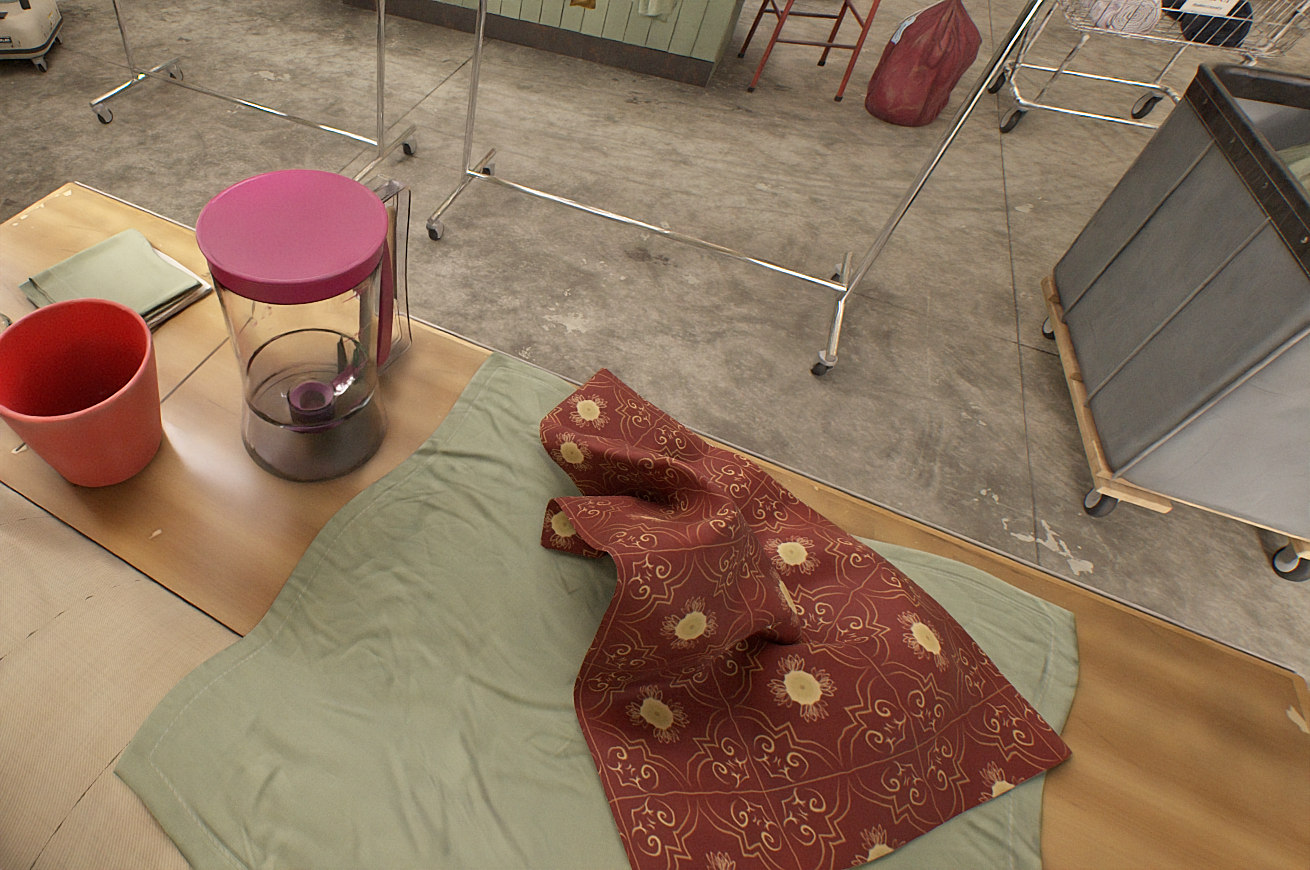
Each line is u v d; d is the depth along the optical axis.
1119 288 1.576
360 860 0.307
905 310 1.995
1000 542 1.485
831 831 0.342
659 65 2.997
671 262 2.138
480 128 2.704
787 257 2.160
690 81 2.974
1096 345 1.596
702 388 1.782
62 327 0.480
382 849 0.312
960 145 2.644
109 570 0.429
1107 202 1.720
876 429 1.695
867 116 2.798
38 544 0.430
